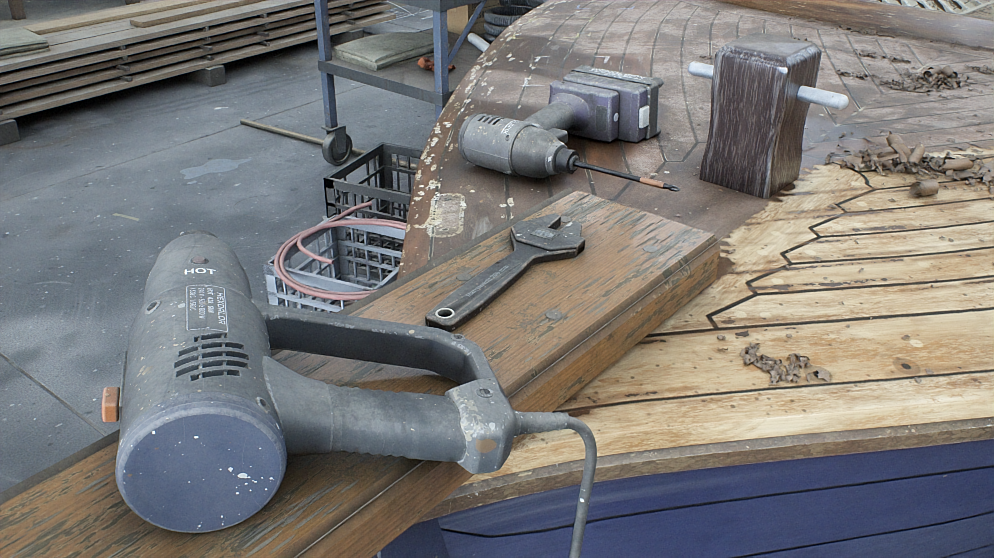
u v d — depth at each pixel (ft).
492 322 2.212
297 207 10.853
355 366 2.045
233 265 2.007
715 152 3.365
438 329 1.985
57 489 1.692
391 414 1.688
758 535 2.652
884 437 2.345
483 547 2.342
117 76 13.717
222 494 1.566
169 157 12.178
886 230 3.105
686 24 5.763
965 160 3.511
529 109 4.278
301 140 12.770
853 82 4.565
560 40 5.525
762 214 3.184
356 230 9.219
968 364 2.470
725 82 3.225
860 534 2.780
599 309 2.269
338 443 1.672
